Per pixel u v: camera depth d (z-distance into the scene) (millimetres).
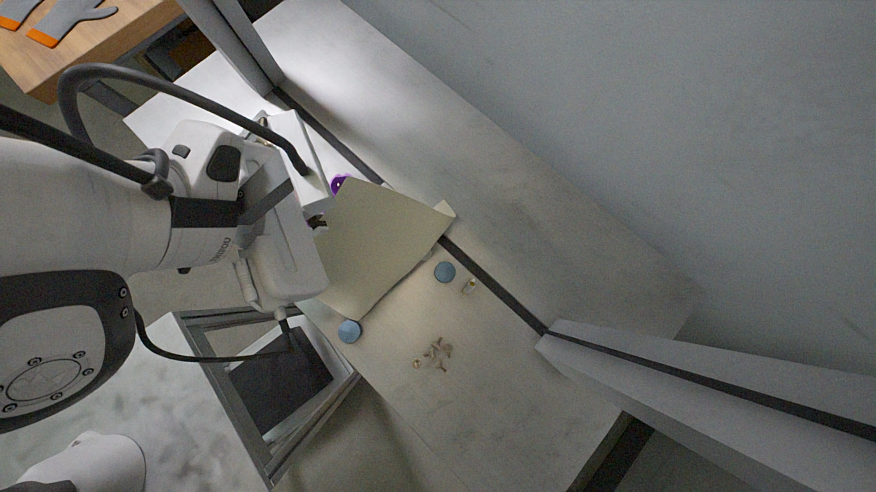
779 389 193
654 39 369
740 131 377
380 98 663
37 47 595
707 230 525
